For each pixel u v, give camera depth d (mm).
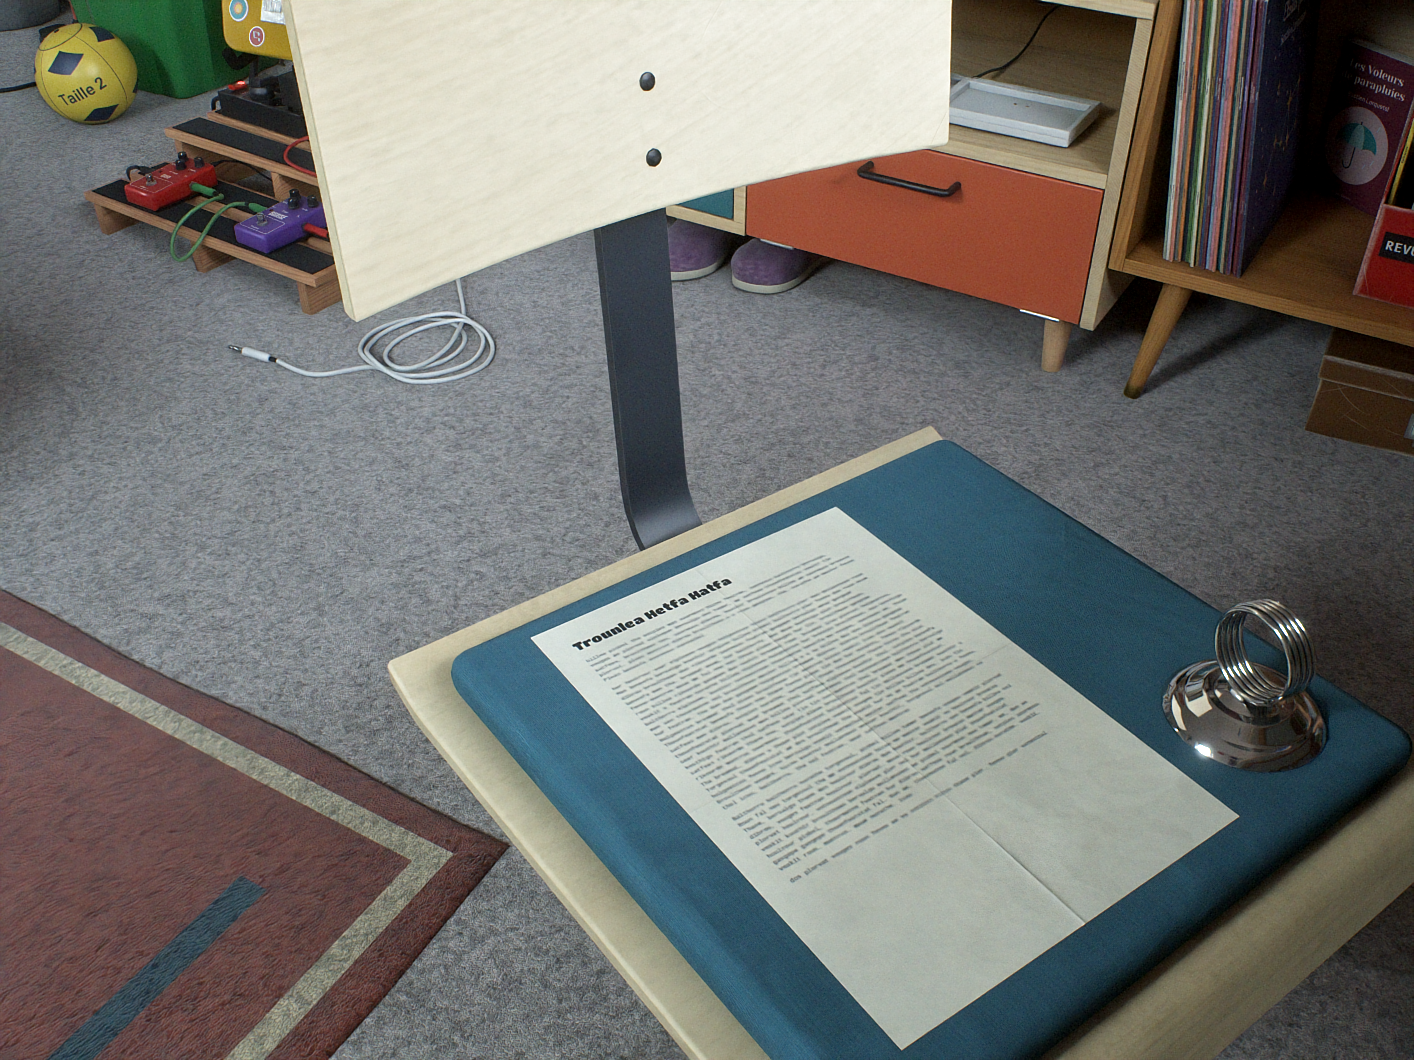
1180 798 645
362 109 600
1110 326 1919
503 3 639
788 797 643
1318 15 1681
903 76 783
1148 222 1679
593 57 683
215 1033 1014
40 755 1236
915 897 598
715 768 657
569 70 677
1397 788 684
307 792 1206
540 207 694
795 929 584
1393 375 1616
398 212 632
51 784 1208
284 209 1964
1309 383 1802
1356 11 1720
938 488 846
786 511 826
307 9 565
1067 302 1699
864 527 813
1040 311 1725
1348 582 1467
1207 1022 592
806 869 609
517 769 697
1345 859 651
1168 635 738
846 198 1789
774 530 810
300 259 1913
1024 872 609
